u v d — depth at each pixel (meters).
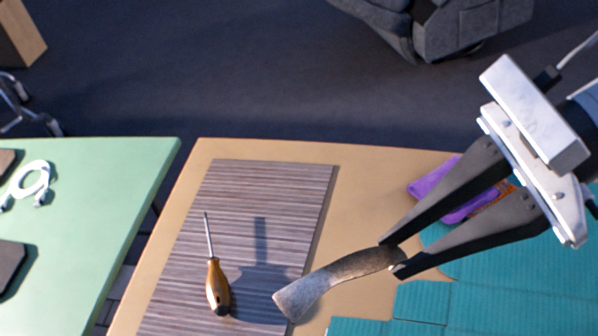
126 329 0.749
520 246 0.731
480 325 0.680
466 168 0.389
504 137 0.376
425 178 0.791
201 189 0.860
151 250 0.814
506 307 0.688
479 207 0.750
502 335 0.670
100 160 0.941
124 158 0.933
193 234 0.814
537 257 0.719
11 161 0.973
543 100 0.304
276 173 0.855
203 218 0.828
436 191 0.399
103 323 1.681
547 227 0.364
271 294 0.742
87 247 0.837
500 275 0.712
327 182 0.831
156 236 0.827
